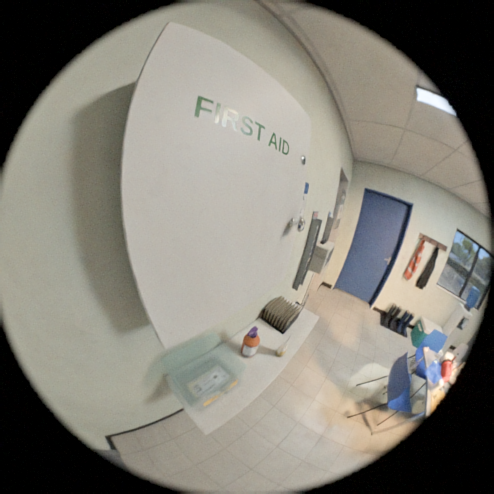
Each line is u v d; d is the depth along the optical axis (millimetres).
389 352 1056
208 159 137
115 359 240
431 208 942
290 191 275
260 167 194
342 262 2406
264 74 121
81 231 151
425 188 955
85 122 85
